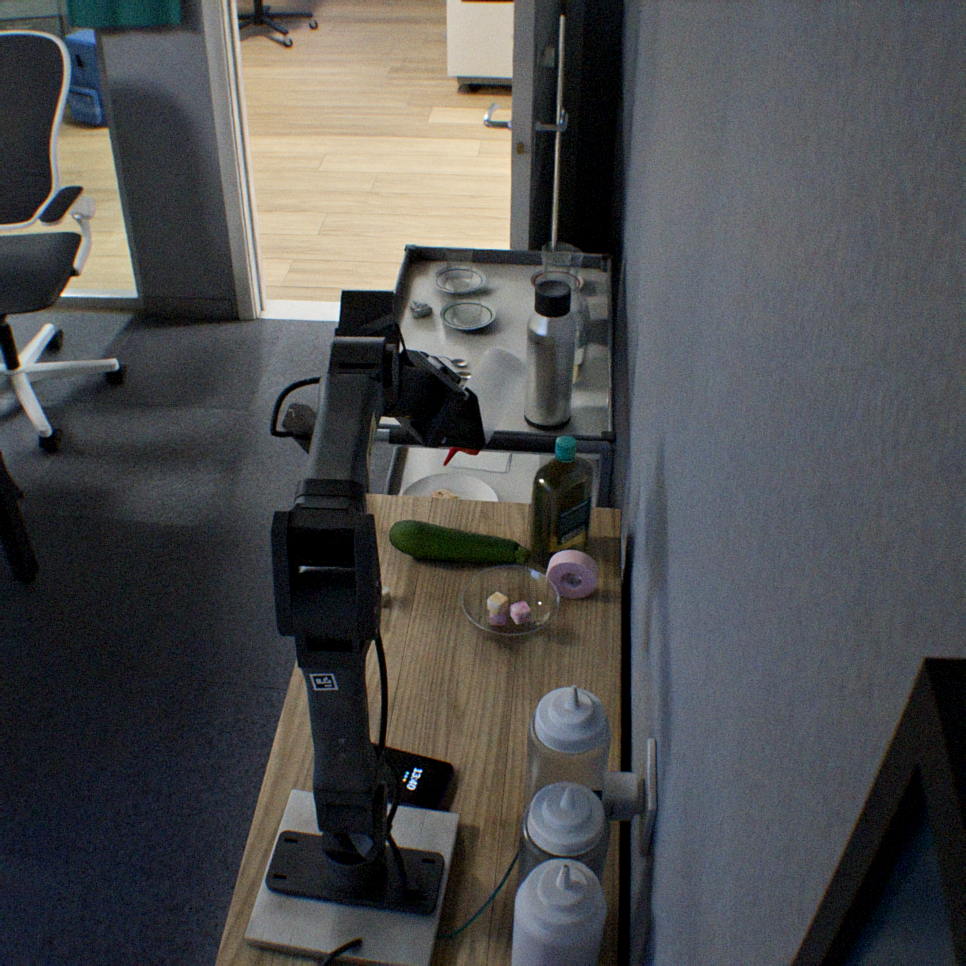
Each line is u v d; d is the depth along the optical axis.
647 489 1.394
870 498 0.391
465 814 1.274
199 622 2.547
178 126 3.190
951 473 0.307
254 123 4.930
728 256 0.783
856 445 0.415
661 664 1.085
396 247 3.961
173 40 3.022
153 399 3.240
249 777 2.212
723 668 0.701
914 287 0.349
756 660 0.591
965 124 0.300
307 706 1.399
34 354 3.256
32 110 2.876
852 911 0.304
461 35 4.978
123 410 3.198
